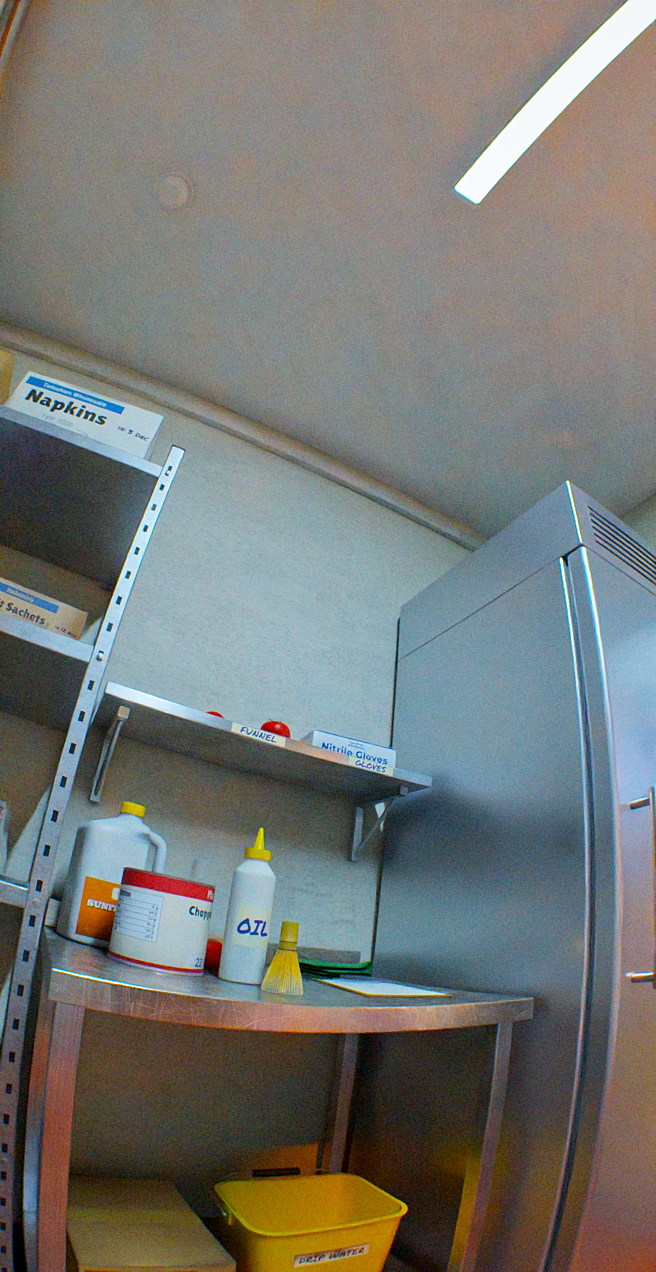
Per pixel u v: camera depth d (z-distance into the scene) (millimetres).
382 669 1658
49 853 648
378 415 1760
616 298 1245
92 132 948
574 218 1074
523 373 1534
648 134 812
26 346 1444
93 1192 569
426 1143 802
